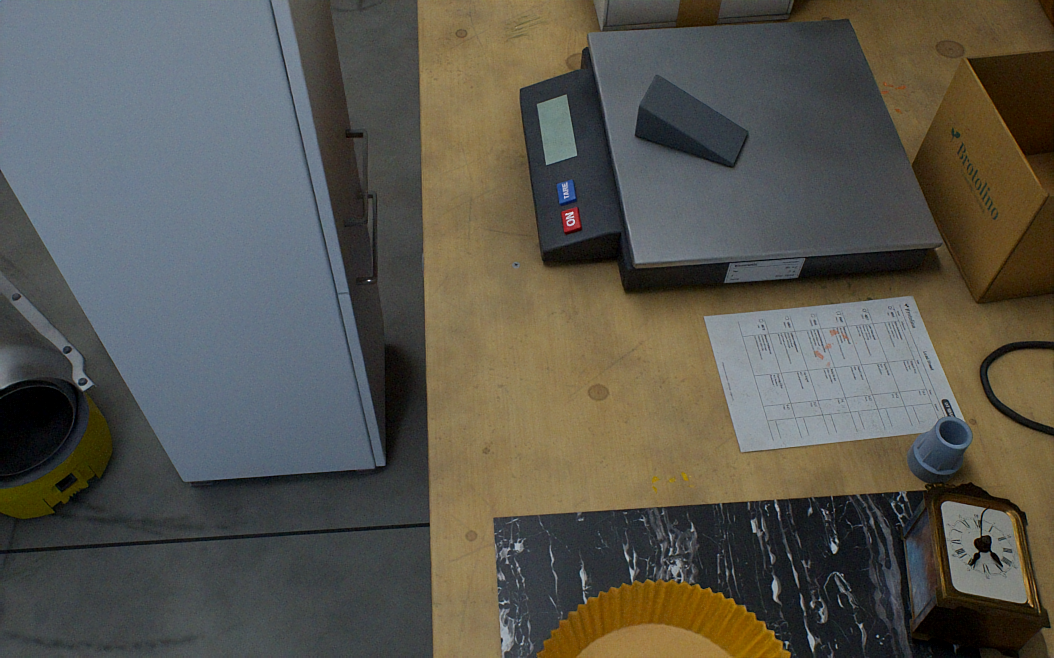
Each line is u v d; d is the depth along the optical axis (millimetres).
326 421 1603
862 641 771
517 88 1102
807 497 839
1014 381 907
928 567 755
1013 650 752
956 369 913
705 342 922
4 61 982
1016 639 740
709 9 1149
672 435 868
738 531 819
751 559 806
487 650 762
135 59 994
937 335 933
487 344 916
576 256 956
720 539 815
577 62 1128
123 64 998
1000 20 1186
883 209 943
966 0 1205
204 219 1192
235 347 1413
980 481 851
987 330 937
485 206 1007
